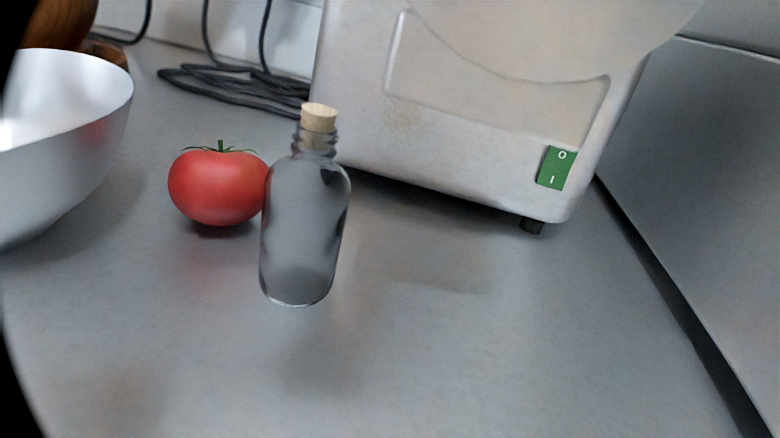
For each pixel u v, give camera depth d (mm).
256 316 192
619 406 208
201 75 439
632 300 306
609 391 216
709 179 303
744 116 279
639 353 252
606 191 520
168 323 172
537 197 325
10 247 165
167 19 530
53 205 158
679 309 314
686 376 244
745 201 261
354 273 240
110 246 197
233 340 176
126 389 140
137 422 131
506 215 371
